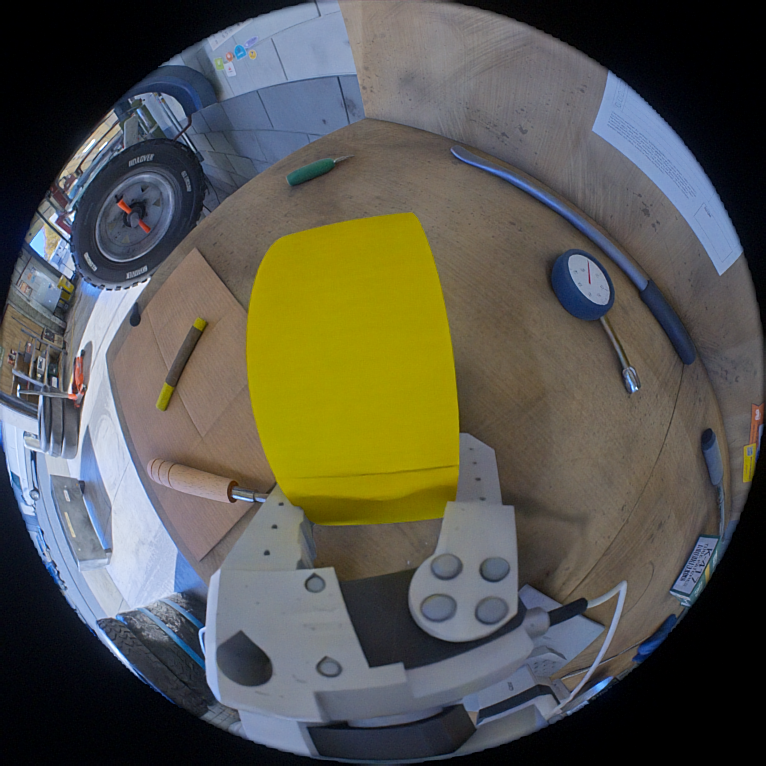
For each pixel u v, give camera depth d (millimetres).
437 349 57
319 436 61
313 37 120
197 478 166
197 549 171
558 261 177
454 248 214
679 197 63
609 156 115
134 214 548
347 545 168
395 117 279
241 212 264
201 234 267
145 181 511
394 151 264
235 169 1045
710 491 99
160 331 231
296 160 283
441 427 59
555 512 155
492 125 199
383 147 269
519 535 155
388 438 60
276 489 80
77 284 2297
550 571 142
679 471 133
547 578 141
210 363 210
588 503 152
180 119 666
